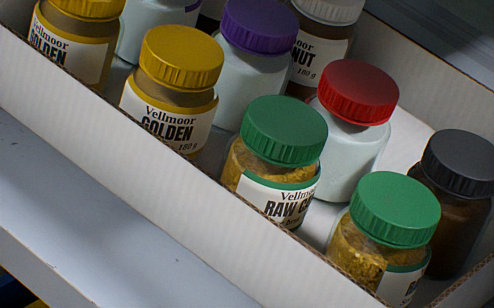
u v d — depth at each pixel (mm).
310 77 1044
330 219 954
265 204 876
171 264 877
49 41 943
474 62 1196
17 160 917
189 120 910
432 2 1263
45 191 899
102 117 899
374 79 945
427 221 831
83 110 908
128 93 916
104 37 946
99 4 929
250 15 967
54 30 939
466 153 903
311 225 943
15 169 909
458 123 1068
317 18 1023
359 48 1101
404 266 837
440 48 1199
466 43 1219
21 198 887
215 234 873
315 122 882
